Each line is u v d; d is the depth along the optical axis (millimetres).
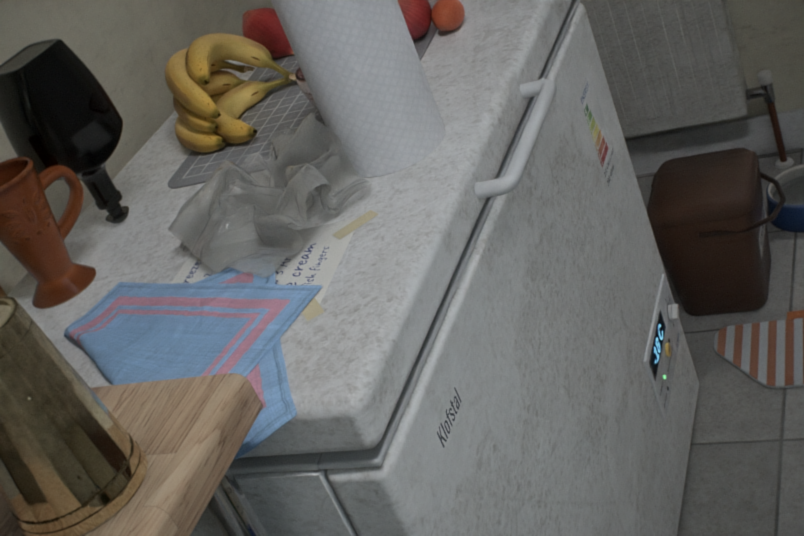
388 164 1265
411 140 1258
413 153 1265
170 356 1109
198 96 1469
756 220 2136
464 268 1194
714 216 2096
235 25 2077
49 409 796
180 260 1283
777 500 1824
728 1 2488
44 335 811
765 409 1994
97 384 1122
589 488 1447
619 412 1600
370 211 1213
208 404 906
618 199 1730
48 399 796
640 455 1664
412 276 1079
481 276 1221
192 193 1428
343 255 1156
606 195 1676
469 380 1160
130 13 1816
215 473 878
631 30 2478
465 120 1315
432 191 1200
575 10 1664
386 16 1201
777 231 2400
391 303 1049
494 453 1193
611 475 1532
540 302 1373
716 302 2224
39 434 795
